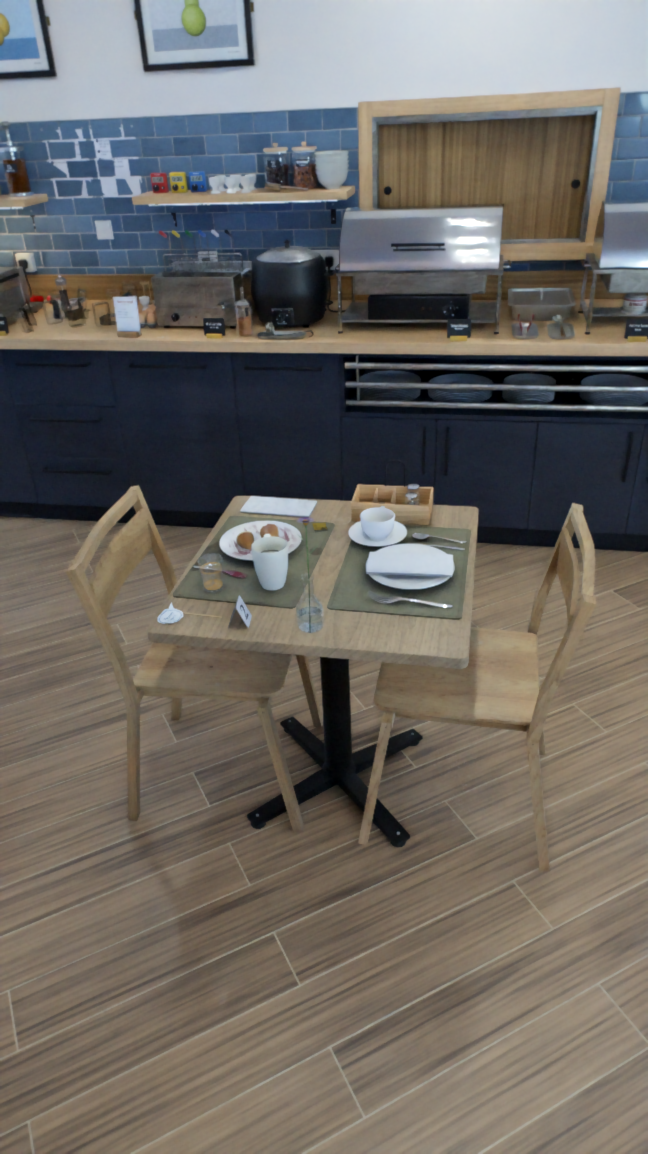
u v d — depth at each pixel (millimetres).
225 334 3296
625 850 2091
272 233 3661
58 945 1928
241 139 3482
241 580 1888
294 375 3246
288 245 3253
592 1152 1511
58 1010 1790
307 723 2566
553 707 2580
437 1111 1580
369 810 2063
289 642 1670
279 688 1998
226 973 1846
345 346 3120
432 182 3481
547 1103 1585
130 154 3604
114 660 1938
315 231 3619
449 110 3268
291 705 2645
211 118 3462
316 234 3625
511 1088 1610
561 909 1950
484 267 2970
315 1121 1575
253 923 1954
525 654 2073
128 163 3626
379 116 3328
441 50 3178
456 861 2083
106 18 3350
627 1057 1652
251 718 2599
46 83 3526
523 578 3263
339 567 1926
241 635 1700
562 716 2541
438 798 2270
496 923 1925
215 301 3310
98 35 3389
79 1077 1666
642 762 2356
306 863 2098
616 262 2876
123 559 2090
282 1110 1594
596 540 3421
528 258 3436
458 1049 1679
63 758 2479
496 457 3260
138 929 1954
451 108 3263
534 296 3361
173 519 3794
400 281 3098
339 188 3407
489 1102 1590
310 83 3325
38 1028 1758
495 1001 1762
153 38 3344
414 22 3148
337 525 2115
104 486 3713
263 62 3320
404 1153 1522
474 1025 1720
